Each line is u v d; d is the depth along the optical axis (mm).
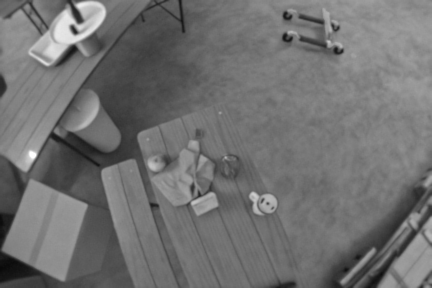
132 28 2536
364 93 2277
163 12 2641
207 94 2209
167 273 1227
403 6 2991
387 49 2564
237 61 2365
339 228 1769
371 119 2161
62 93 1311
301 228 1775
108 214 1624
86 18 1236
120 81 2253
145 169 1931
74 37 1176
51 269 1144
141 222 1333
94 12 1255
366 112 2190
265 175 1936
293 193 1882
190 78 2273
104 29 1514
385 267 1482
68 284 1539
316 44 2392
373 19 2780
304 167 1966
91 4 1283
